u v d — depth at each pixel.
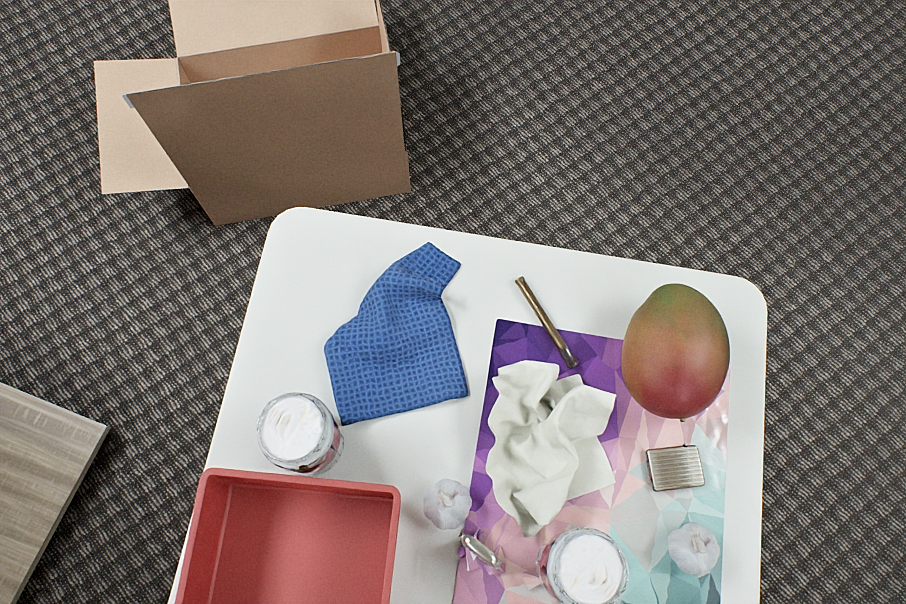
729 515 0.798
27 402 1.503
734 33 1.888
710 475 0.810
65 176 1.742
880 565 1.484
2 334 1.619
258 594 0.765
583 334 0.860
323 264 0.886
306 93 1.305
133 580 1.463
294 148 1.462
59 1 1.899
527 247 0.895
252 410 0.829
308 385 0.839
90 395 1.578
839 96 1.831
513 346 0.855
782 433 1.566
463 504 0.765
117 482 1.522
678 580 0.776
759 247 1.701
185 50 1.629
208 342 1.617
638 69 1.852
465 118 1.802
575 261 0.890
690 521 0.795
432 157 1.767
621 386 0.841
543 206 1.729
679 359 0.751
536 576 0.765
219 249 1.687
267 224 1.708
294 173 1.551
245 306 1.644
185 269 1.671
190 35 1.634
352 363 0.834
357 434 0.822
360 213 1.719
